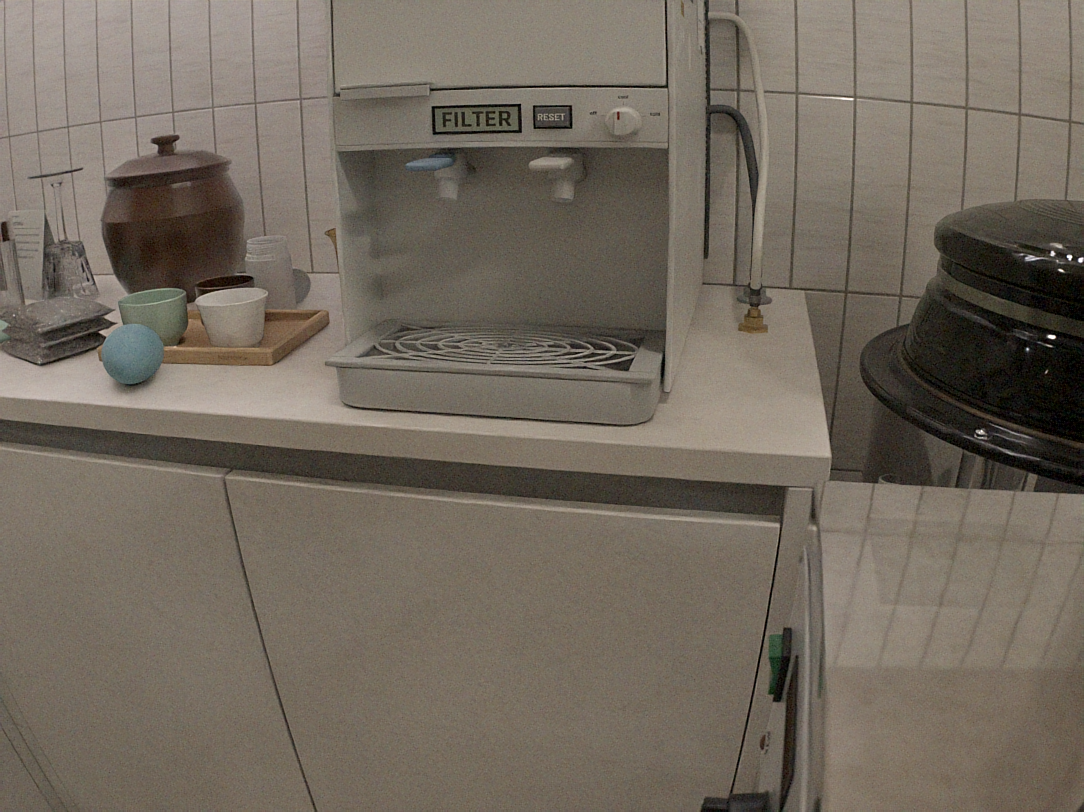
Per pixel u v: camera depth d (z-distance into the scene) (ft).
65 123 3.927
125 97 3.802
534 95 2.062
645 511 2.209
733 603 2.235
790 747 1.011
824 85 3.167
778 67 3.179
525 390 2.204
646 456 2.113
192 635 2.752
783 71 3.181
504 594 2.376
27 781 3.421
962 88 3.032
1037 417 1.880
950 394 2.107
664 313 2.481
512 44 2.017
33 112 3.938
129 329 2.519
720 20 3.147
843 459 3.807
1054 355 1.843
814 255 3.469
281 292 3.184
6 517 2.756
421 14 2.026
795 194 3.385
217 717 2.924
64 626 2.931
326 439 2.291
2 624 3.052
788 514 2.095
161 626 2.774
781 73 3.187
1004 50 2.917
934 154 3.177
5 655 3.149
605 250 2.442
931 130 3.139
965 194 3.212
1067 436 1.832
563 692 2.488
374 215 2.521
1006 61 2.934
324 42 3.509
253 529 2.481
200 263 3.436
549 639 2.411
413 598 2.453
